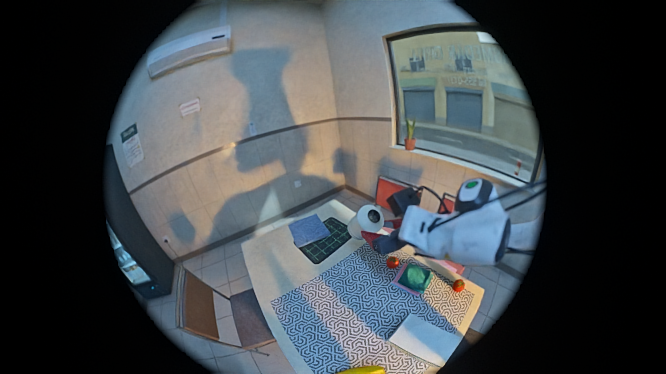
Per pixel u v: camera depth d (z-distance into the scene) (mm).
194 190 1372
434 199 1351
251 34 1108
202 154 1335
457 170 1046
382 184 1116
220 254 1583
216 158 1447
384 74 1279
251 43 1168
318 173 2320
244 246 784
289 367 500
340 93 1932
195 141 1244
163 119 922
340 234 804
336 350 289
